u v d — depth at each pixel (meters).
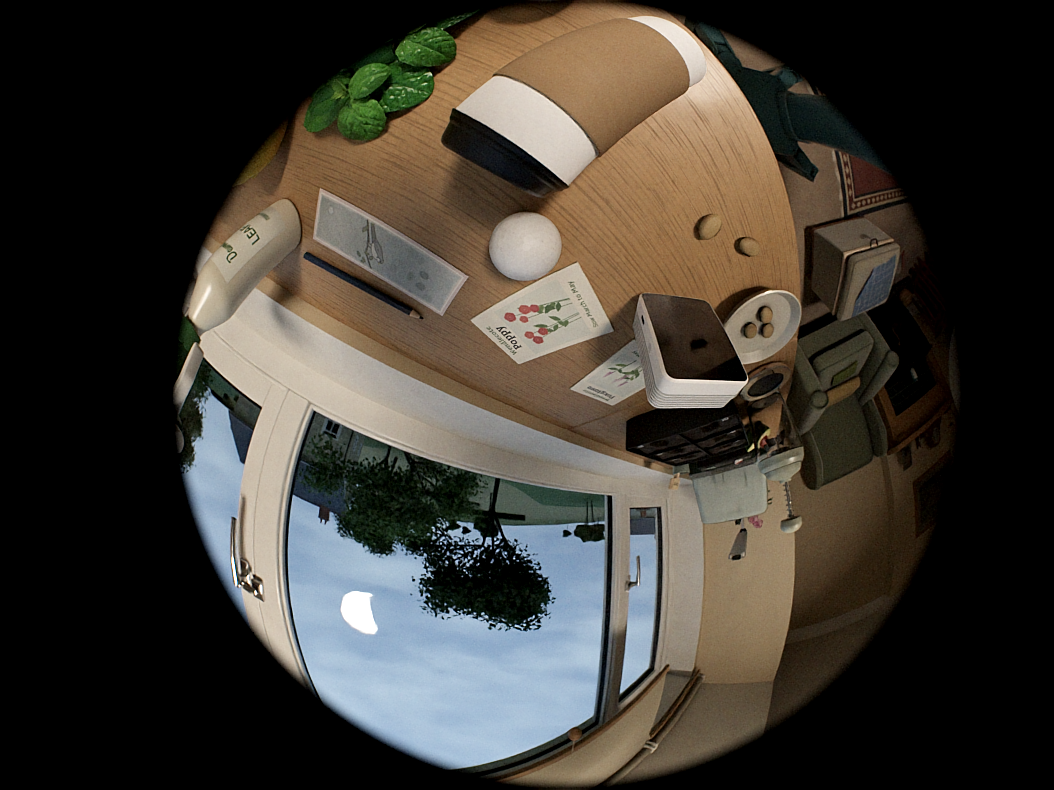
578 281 0.151
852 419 0.688
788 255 0.095
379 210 0.083
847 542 0.430
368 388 0.261
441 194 0.088
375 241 0.103
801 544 0.765
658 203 0.096
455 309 0.174
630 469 0.613
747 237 0.095
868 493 0.437
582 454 0.472
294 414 0.172
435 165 0.069
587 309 0.173
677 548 0.923
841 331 0.593
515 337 0.203
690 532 0.920
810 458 0.862
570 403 0.316
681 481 0.913
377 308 0.161
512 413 0.334
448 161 0.070
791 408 1.092
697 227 0.104
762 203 0.072
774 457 0.218
